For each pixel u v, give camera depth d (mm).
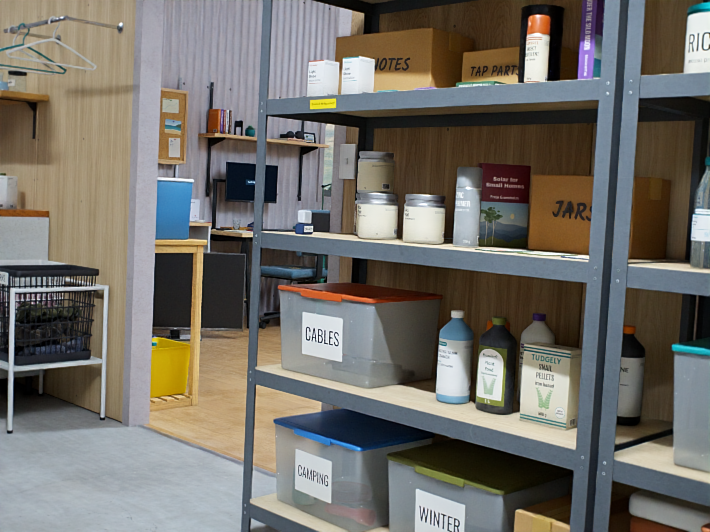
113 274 4140
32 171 4669
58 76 4468
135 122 3993
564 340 2524
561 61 2338
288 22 8100
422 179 2870
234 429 4116
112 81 4124
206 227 7261
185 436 3955
